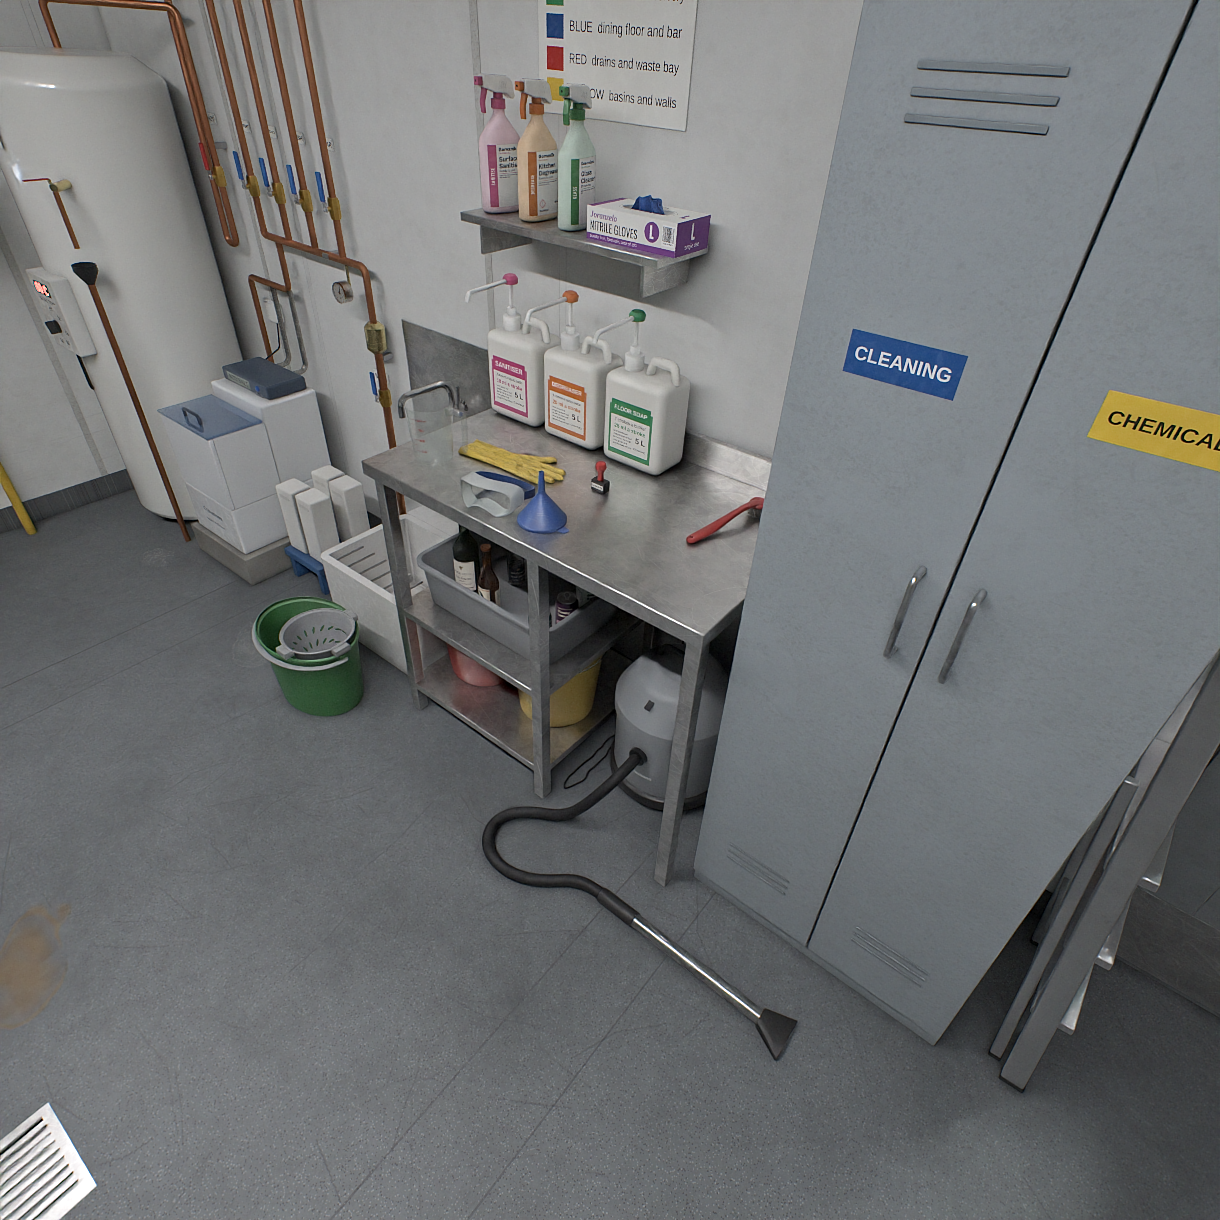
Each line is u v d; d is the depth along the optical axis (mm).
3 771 2237
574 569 1585
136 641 2698
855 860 1571
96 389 2949
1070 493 986
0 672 2555
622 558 1623
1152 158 794
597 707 2346
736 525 1747
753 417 1828
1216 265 801
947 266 954
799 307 1630
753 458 1856
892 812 1443
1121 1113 1641
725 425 1889
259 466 2817
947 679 1208
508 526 1708
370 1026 1713
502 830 2128
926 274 973
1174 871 1698
